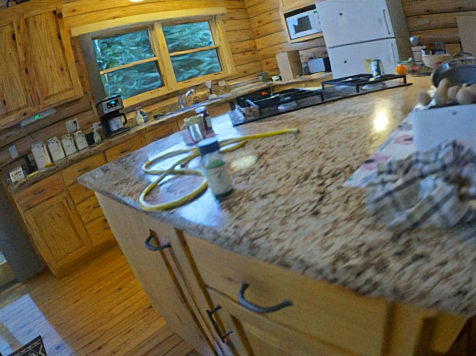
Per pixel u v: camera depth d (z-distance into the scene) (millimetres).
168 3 3156
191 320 881
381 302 287
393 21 2222
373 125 725
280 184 524
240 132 1061
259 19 4019
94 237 2235
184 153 977
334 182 472
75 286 1938
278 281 412
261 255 368
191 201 556
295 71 3614
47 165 1985
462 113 397
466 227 258
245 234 394
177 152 1005
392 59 2336
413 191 346
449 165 330
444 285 205
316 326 396
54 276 2136
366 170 477
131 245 1072
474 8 1998
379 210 346
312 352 440
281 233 373
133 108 3031
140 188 729
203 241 527
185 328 1113
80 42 2431
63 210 2039
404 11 2602
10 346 1268
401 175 390
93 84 2573
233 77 4022
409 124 653
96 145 2318
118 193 741
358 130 715
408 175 356
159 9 3081
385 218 326
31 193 1833
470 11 2055
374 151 552
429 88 1047
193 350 1218
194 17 3444
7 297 1876
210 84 3540
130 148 2424
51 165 2009
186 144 1112
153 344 1291
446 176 317
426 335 371
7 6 1641
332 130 775
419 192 341
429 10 2391
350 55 2617
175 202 546
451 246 245
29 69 1916
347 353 378
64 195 2038
